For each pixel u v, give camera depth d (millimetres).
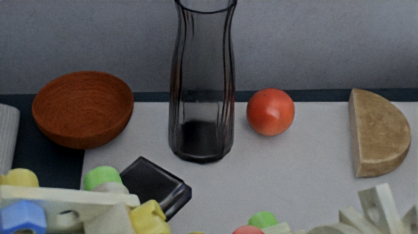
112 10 861
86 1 849
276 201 740
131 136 809
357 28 911
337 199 746
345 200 746
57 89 809
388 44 934
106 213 481
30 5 847
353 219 525
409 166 790
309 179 768
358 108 821
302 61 942
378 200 496
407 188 763
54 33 878
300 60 941
